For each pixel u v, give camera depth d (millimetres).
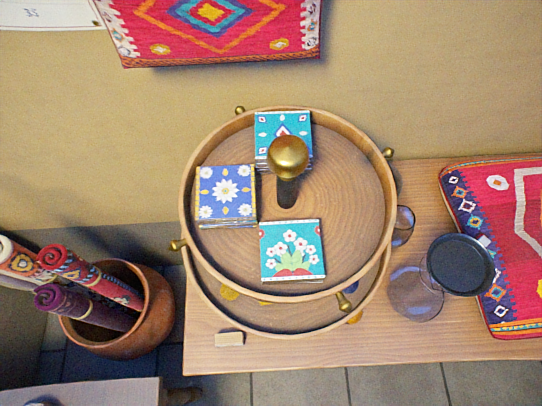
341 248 614
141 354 1440
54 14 583
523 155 1016
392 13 608
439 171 1003
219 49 548
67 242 1481
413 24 629
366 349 834
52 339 1722
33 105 763
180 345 1699
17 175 1006
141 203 1196
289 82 737
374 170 669
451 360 824
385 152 661
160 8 479
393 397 1600
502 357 823
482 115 866
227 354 836
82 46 637
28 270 969
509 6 614
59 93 735
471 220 851
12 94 734
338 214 637
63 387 919
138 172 1021
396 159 1026
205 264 575
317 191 655
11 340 1527
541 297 759
